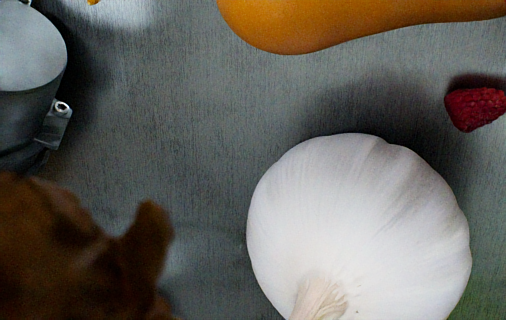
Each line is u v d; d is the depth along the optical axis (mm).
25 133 315
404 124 298
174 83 332
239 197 353
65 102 364
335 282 253
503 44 265
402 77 287
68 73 353
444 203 258
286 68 305
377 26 235
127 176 375
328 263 255
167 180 365
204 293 400
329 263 255
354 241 252
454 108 269
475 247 317
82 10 329
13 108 293
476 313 336
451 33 271
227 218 363
